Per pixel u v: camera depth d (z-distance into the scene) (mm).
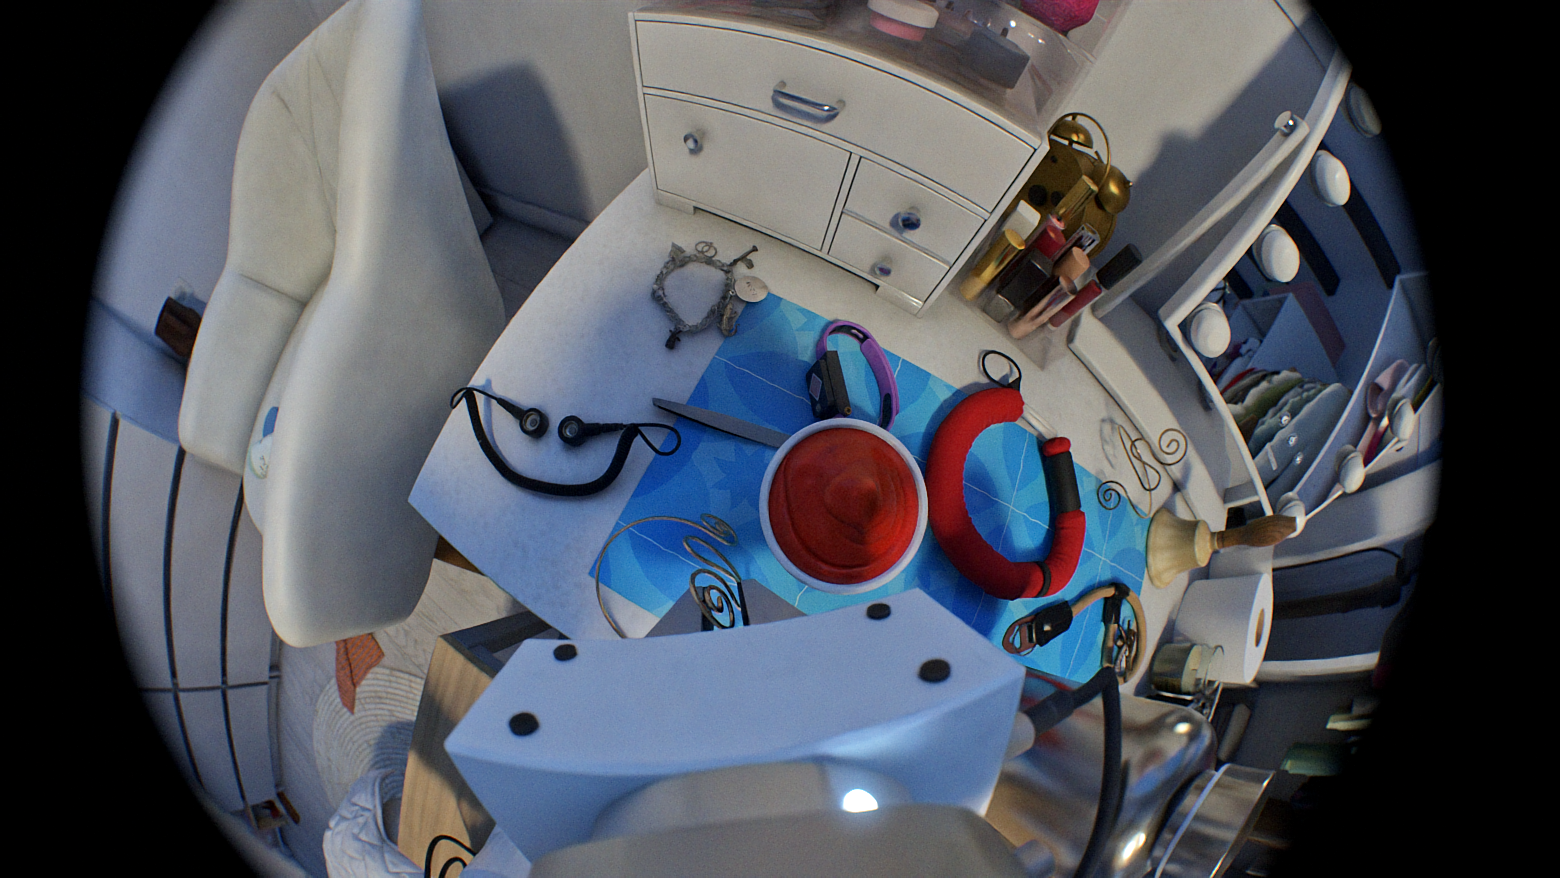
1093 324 292
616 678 66
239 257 171
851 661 67
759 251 290
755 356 260
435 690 206
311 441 146
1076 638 212
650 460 234
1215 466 263
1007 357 271
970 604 220
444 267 258
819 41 133
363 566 201
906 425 254
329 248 327
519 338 252
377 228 166
